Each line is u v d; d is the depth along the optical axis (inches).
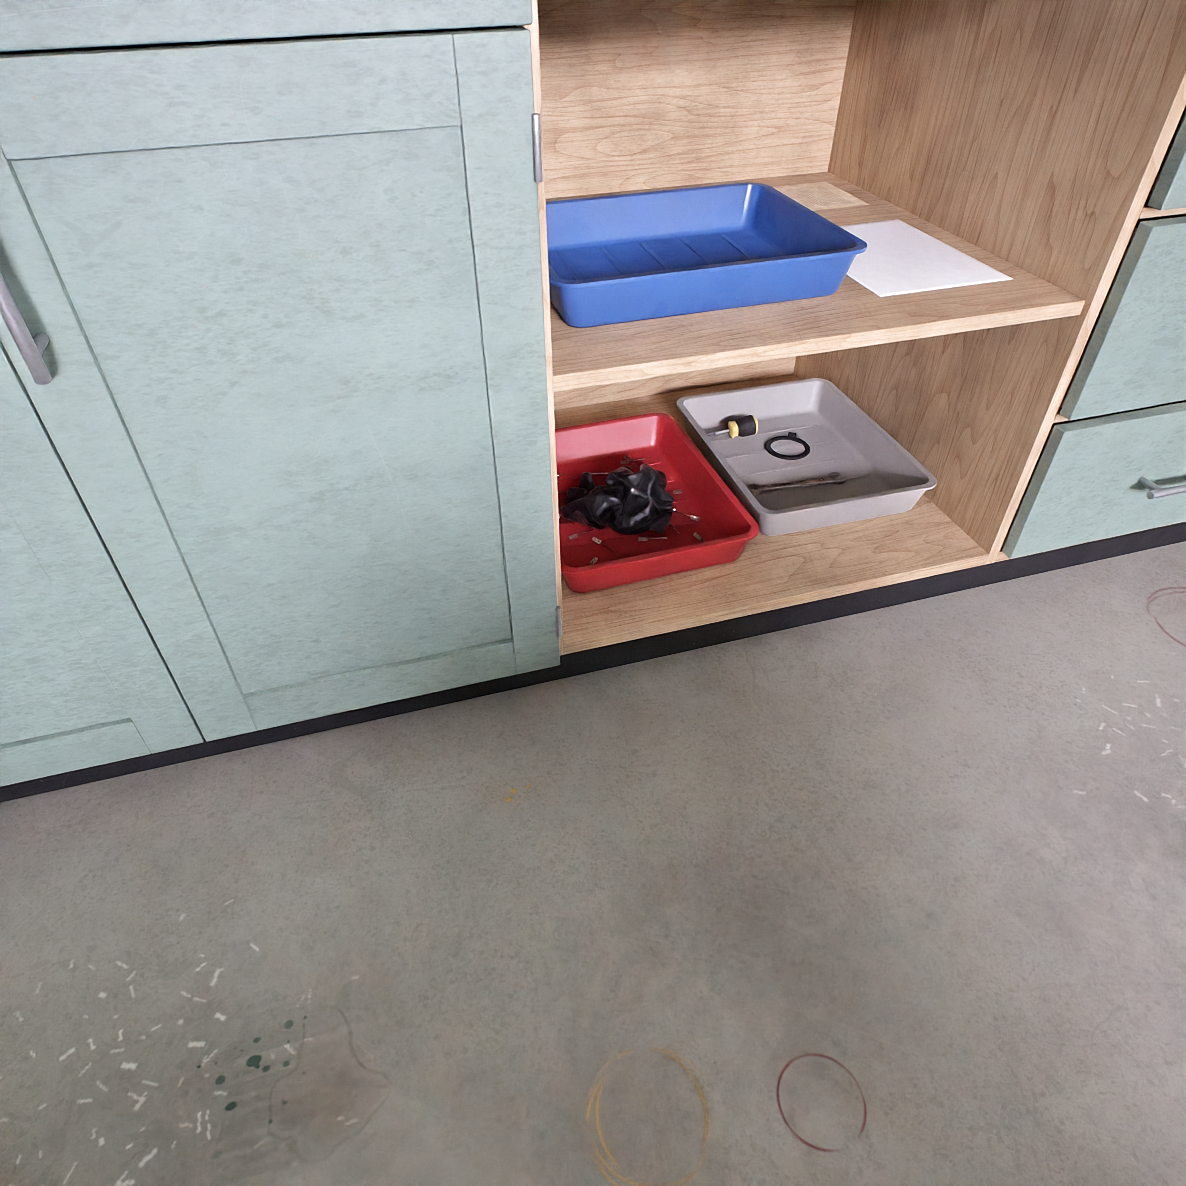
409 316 28.73
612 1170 28.88
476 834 39.30
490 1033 32.45
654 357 33.92
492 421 31.96
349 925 35.92
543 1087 30.96
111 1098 30.86
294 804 40.73
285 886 37.37
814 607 49.25
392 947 35.14
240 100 23.16
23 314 25.05
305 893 37.09
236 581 33.73
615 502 48.63
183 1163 29.25
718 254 42.87
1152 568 53.82
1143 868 37.50
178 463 29.80
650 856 38.29
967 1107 30.27
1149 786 40.89
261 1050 32.08
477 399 31.52
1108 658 47.65
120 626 33.18
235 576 33.56
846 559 47.43
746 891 36.89
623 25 46.74
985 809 39.99
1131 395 41.21
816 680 46.63
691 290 36.08
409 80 23.99
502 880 37.45
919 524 49.93
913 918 35.83
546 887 37.16
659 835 39.13
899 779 41.40
